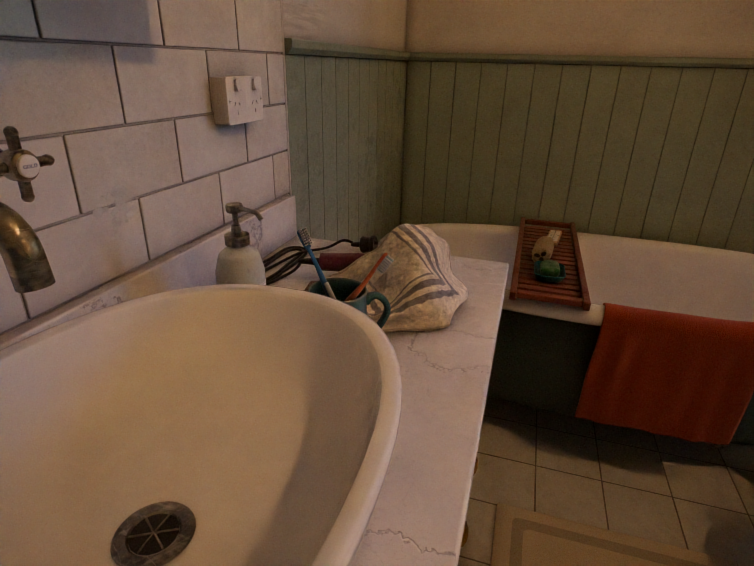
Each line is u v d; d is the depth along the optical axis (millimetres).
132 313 543
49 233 581
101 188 643
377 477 325
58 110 570
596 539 1337
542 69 1852
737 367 1258
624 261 1875
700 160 1812
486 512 1424
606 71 1793
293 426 521
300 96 1143
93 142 621
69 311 600
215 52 826
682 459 1637
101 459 476
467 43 1905
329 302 558
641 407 1367
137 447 495
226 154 897
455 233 1974
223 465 480
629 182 1910
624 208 1951
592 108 1852
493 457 1625
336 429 498
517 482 1530
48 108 558
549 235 1792
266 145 1027
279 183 1105
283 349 582
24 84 528
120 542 400
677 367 1289
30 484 436
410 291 772
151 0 679
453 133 2038
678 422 1358
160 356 564
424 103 2026
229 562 386
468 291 915
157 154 731
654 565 1271
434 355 710
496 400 1903
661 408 1349
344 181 1496
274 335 587
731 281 1763
